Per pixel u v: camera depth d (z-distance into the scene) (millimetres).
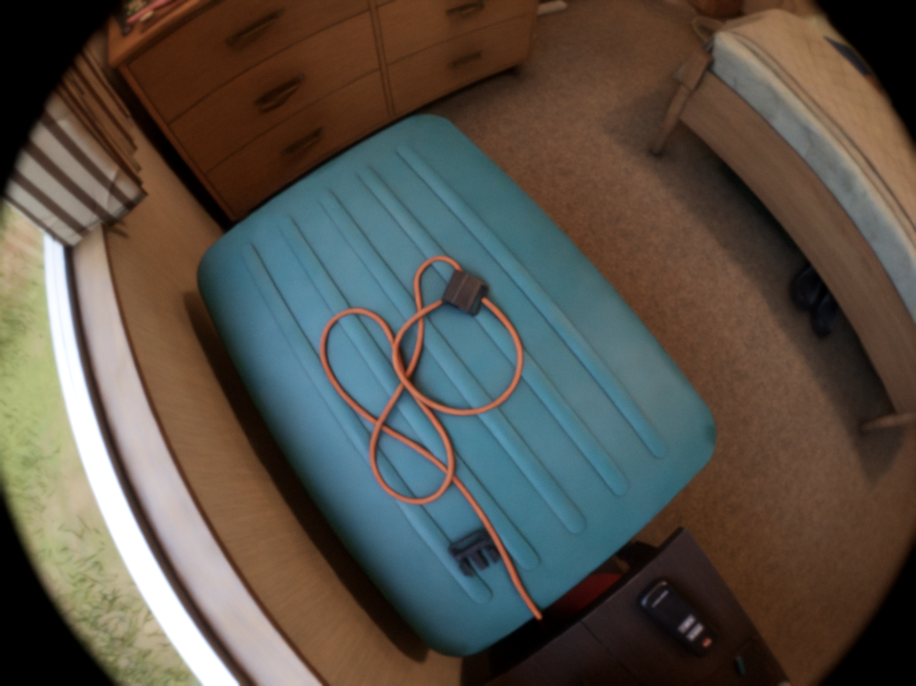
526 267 528
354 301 514
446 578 429
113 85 623
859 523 1050
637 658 465
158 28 541
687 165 1441
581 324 509
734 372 1218
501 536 440
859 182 749
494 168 576
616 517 447
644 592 486
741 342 1245
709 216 1377
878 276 836
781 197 1052
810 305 1254
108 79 598
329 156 1314
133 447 307
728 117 1041
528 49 1404
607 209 1367
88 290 351
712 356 1231
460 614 417
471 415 479
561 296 518
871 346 972
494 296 517
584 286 522
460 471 460
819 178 883
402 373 474
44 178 257
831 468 1119
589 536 442
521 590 420
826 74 849
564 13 1728
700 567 501
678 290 1291
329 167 574
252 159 1097
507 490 457
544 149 1434
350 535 442
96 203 349
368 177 562
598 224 1350
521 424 477
